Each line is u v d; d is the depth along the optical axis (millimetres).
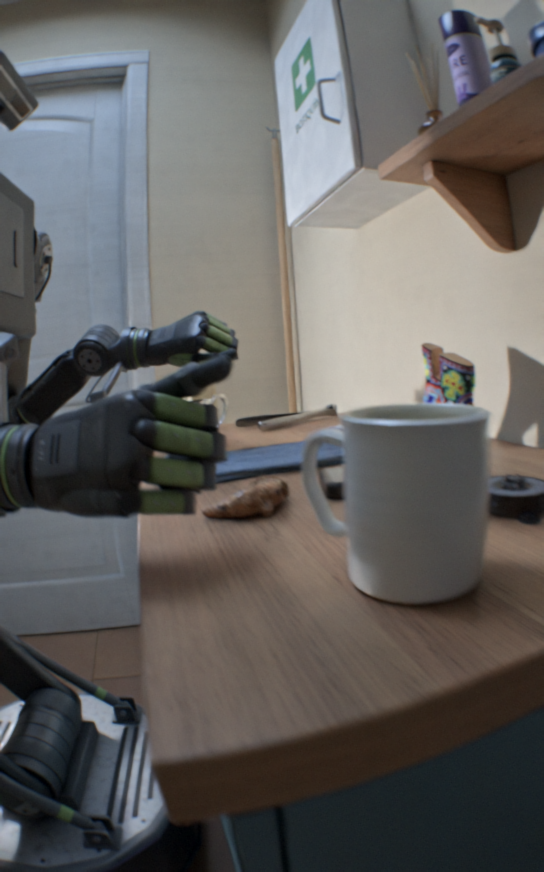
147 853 548
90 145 1417
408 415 293
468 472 225
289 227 1501
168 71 1362
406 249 863
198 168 1453
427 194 762
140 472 272
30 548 1552
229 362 301
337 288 1201
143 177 1398
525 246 567
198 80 1397
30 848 488
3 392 336
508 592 236
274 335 1603
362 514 244
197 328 654
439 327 801
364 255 1033
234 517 406
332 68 666
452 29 456
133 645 1559
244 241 1532
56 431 294
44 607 1587
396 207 869
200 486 299
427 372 668
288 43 832
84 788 641
